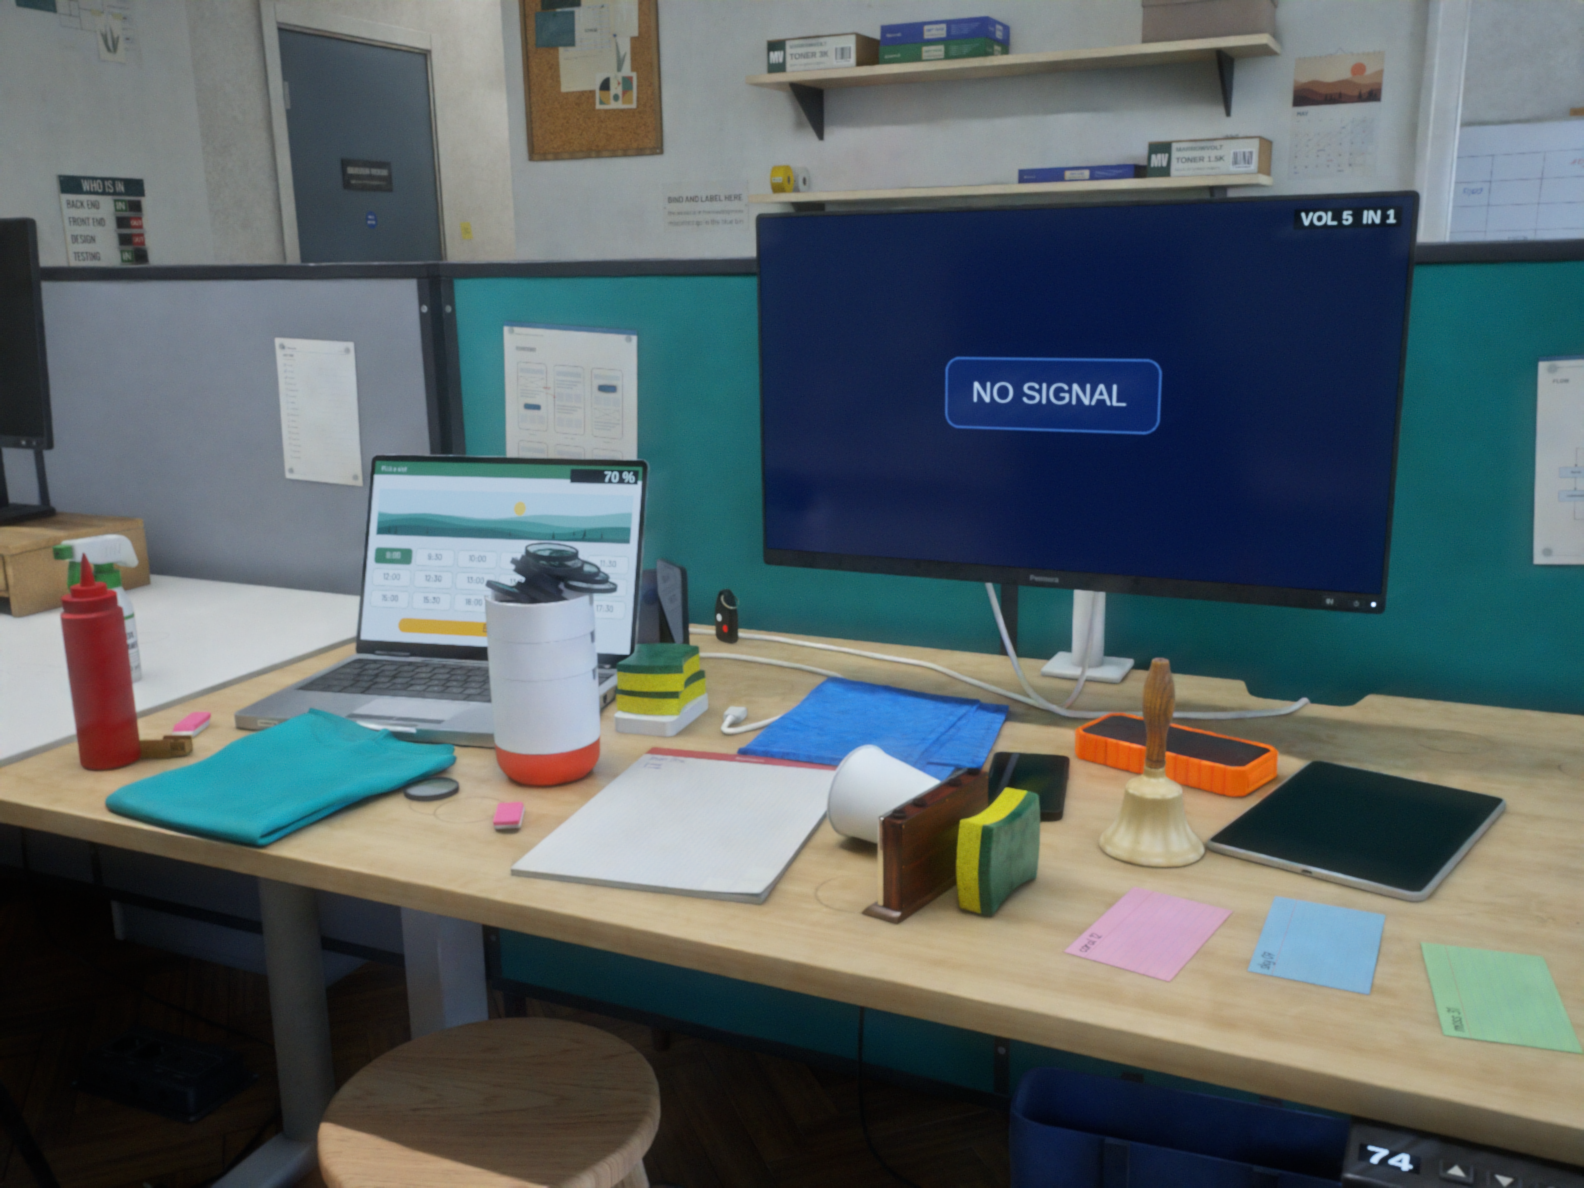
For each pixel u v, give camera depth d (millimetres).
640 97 4500
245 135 5484
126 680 1412
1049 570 1408
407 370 2067
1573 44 11016
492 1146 1212
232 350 2199
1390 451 1255
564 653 1312
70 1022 2410
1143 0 3597
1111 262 1320
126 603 1723
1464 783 1311
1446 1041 892
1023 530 1411
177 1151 2055
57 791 1360
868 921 1062
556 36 4576
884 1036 1967
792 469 1503
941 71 3884
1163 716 1143
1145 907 1075
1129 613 1694
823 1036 2010
